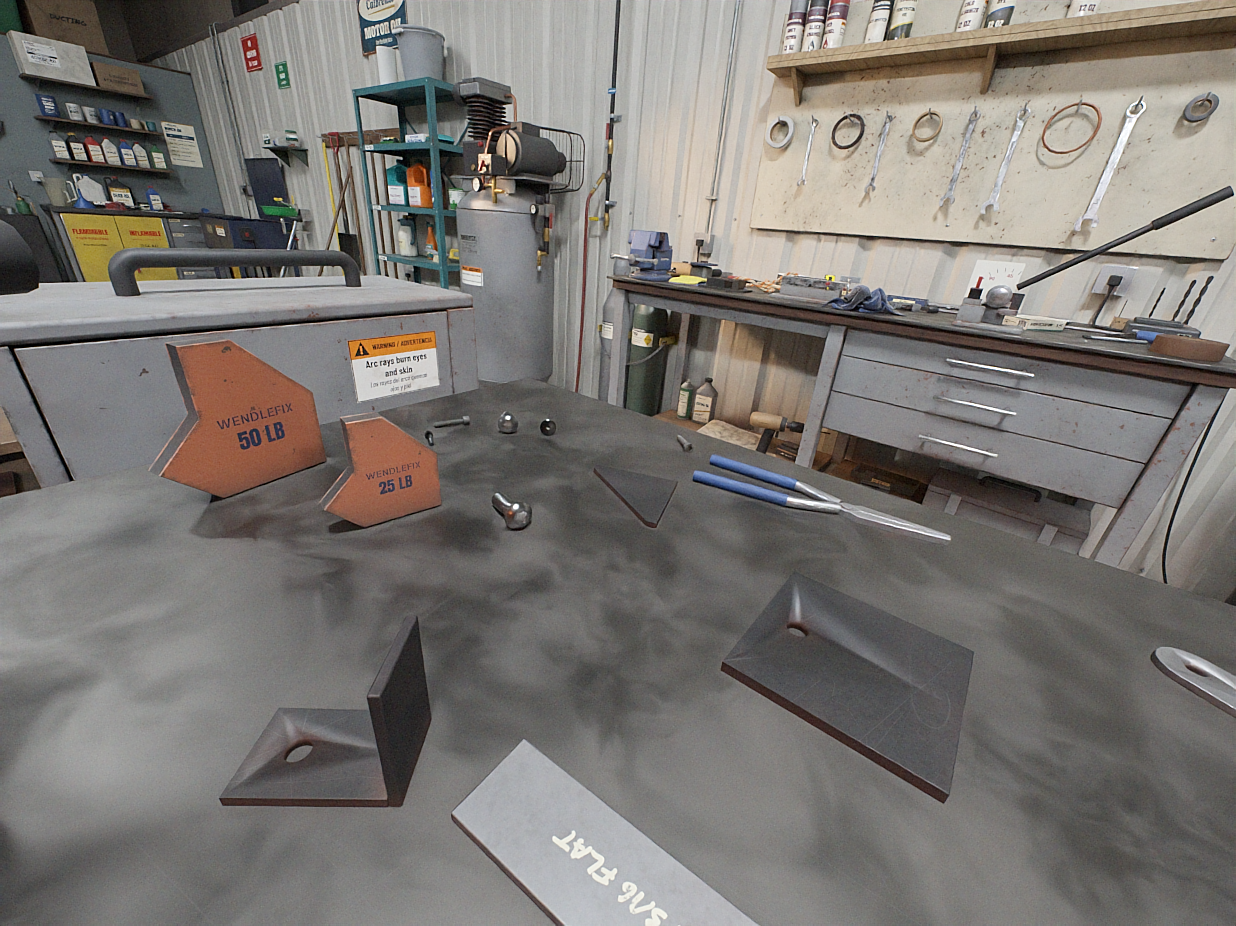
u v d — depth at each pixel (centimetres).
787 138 200.3
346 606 27.9
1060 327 143.0
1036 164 162.3
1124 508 129.3
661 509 39.1
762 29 202.5
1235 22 127.2
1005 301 134.9
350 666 24.3
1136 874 18.5
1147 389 121.5
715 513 40.1
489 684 23.9
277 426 38.8
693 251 241.8
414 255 358.4
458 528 35.6
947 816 19.9
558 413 58.5
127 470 39.7
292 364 60.8
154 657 24.0
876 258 200.3
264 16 419.3
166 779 19.0
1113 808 20.6
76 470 48.9
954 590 33.2
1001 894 17.6
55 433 46.9
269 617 26.8
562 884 16.5
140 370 50.2
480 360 274.6
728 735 22.4
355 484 33.1
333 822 18.1
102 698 21.9
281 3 397.4
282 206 493.9
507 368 273.9
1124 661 28.4
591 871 16.9
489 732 21.7
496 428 53.0
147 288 62.2
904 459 216.6
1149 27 133.4
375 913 15.9
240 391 35.9
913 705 23.8
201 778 19.2
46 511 34.0
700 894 16.5
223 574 29.6
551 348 290.1
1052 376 131.6
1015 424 139.5
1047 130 158.4
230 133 523.5
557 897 16.2
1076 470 134.4
